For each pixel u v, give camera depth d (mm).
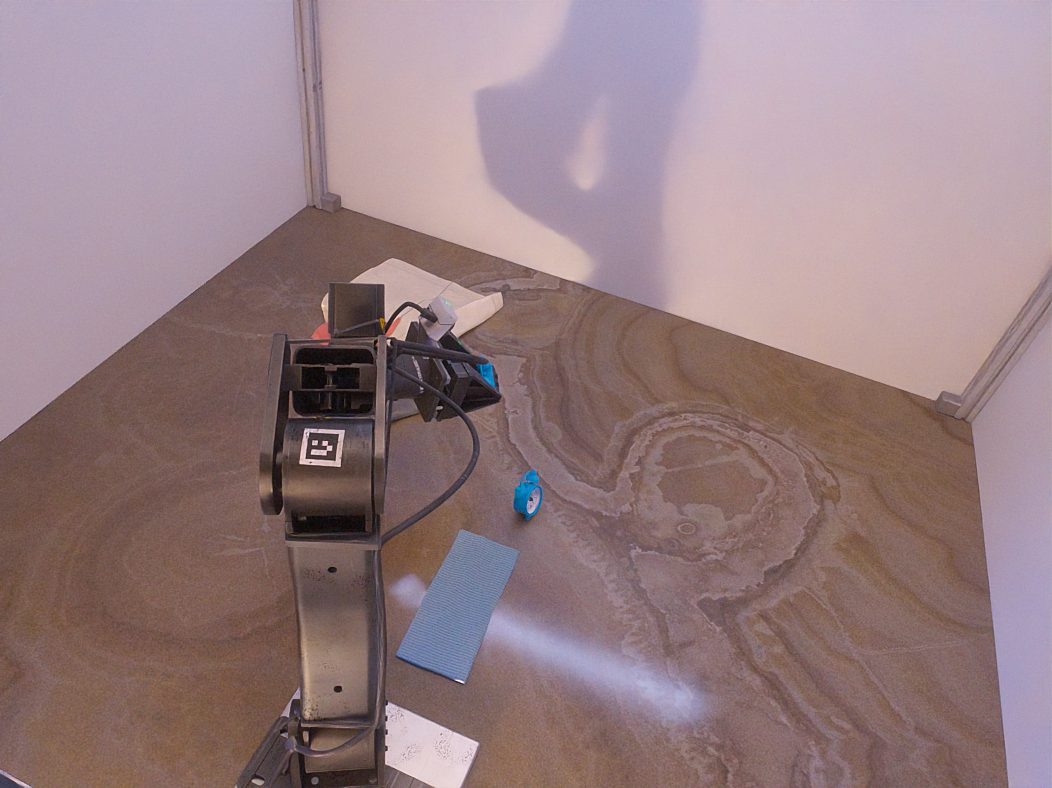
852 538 1014
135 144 997
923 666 882
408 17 1180
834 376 1272
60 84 858
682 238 1246
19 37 791
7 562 829
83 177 935
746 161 1129
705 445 1110
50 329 966
